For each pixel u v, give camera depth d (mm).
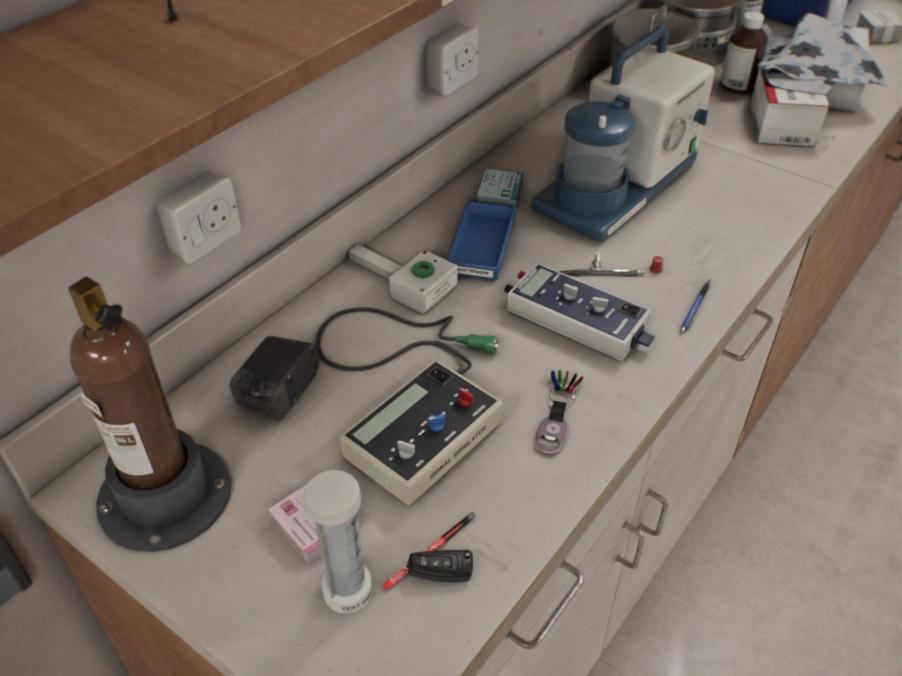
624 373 1293
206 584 1048
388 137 1466
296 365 1226
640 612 2000
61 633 1331
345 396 1262
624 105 1484
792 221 1555
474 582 1050
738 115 1813
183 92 782
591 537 1282
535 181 1645
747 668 1905
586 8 1830
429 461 1117
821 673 1897
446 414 1173
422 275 1377
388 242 1515
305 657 983
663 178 1600
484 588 1044
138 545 1078
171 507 1078
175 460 1067
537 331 1357
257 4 912
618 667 1907
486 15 1546
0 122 746
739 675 1894
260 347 1256
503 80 1685
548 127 1781
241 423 1226
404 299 1389
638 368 1300
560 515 1117
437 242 1515
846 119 1801
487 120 1659
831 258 2094
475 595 1037
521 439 1205
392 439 1142
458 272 1444
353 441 1142
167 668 1216
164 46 845
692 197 1608
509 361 1311
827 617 1990
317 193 1378
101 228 1073
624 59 1475
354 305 1400
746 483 2255
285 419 1231
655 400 1255
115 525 1098
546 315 1340
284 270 1360
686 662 1915
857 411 2427
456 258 1478
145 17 891
